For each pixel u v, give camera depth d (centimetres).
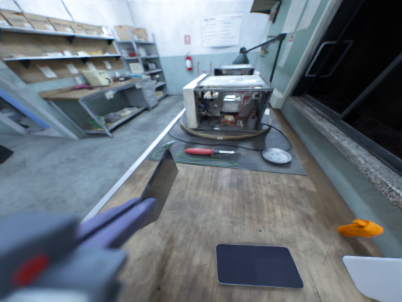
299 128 69.2
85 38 219.7
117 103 302.8
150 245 32.3
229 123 63.1
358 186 36.2
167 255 30.5
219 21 289.3
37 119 263.0
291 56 88.1
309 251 29.9
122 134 242.4
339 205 38.1
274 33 139.0
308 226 34.0
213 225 35.3
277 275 26.3
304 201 39.6
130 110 298.5
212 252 30.6
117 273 5.4
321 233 32.6
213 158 57.0
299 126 69.5
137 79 278.1
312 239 31.7
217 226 35.1
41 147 218.9
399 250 26.7
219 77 75.6
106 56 259.6
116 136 237.3
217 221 36.1
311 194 41.3
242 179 47.4
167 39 332.1
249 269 27.2
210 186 45.6
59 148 213.8
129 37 268.8
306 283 25.9
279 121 83.6
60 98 175.2
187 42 329.8
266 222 35.3
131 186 47.3
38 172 169.6
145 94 303.6
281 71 102.7
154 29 320.5
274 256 28.8
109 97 210.4
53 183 153.1
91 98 187.4
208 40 318.9
